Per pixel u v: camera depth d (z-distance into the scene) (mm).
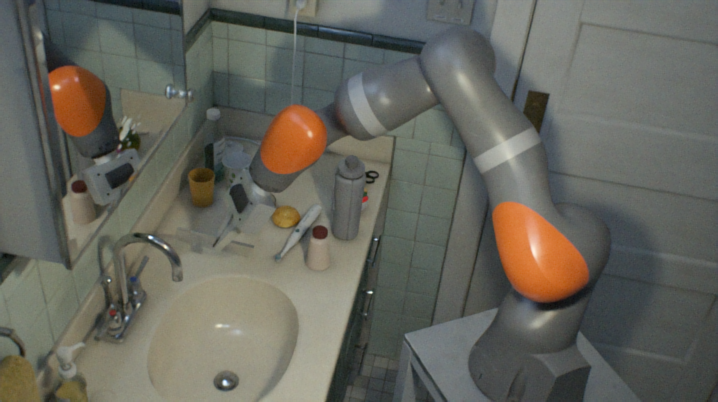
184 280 1948
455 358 1828
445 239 2548
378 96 1610
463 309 2721
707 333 2580
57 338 1650
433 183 2429
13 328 1463
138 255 1989
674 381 2733
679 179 2269
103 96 1357
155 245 1670
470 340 1875
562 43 2099
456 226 2496
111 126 1411
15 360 1370
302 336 1836
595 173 2311
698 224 2359
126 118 1469
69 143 1268
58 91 1202
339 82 2286
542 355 1655
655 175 2277
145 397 1669
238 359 1960
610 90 2163
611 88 2159
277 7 2196
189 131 2236
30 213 1309
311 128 1689
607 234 1559
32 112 1183
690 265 2437
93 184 1382
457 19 2107
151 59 1535
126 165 1510
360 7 2149
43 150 1216
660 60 2087
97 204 1414
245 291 1996
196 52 2172
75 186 1316
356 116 1634
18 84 1157
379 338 2874
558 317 1638
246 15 2218
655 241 2424
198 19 2168
